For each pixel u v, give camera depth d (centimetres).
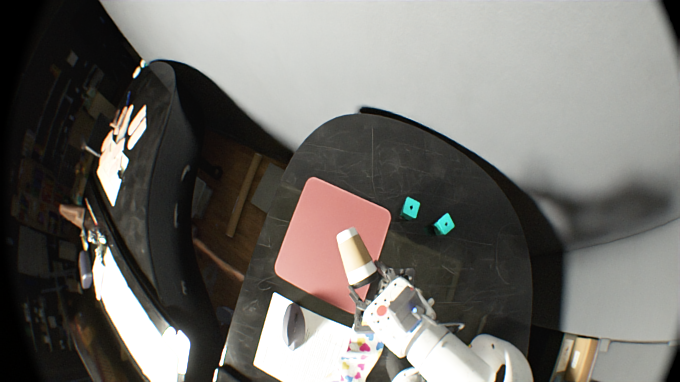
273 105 90.8
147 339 39.4
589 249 56.7
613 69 11.3
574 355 53.7
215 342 66.5
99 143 94.9
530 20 20.2
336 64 55.0
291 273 50.0
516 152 49.5
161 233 61.9
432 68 42.9
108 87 189.4
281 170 158.1
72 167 133.6
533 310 88.0
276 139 129.3
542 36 20.7
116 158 59.9
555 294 74.0
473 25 28.6
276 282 49.7
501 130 46.7
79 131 138.2
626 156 18.0
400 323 24.1
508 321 45.4
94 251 45.6
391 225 53.3
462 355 21.3
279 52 57.6
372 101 63.6
